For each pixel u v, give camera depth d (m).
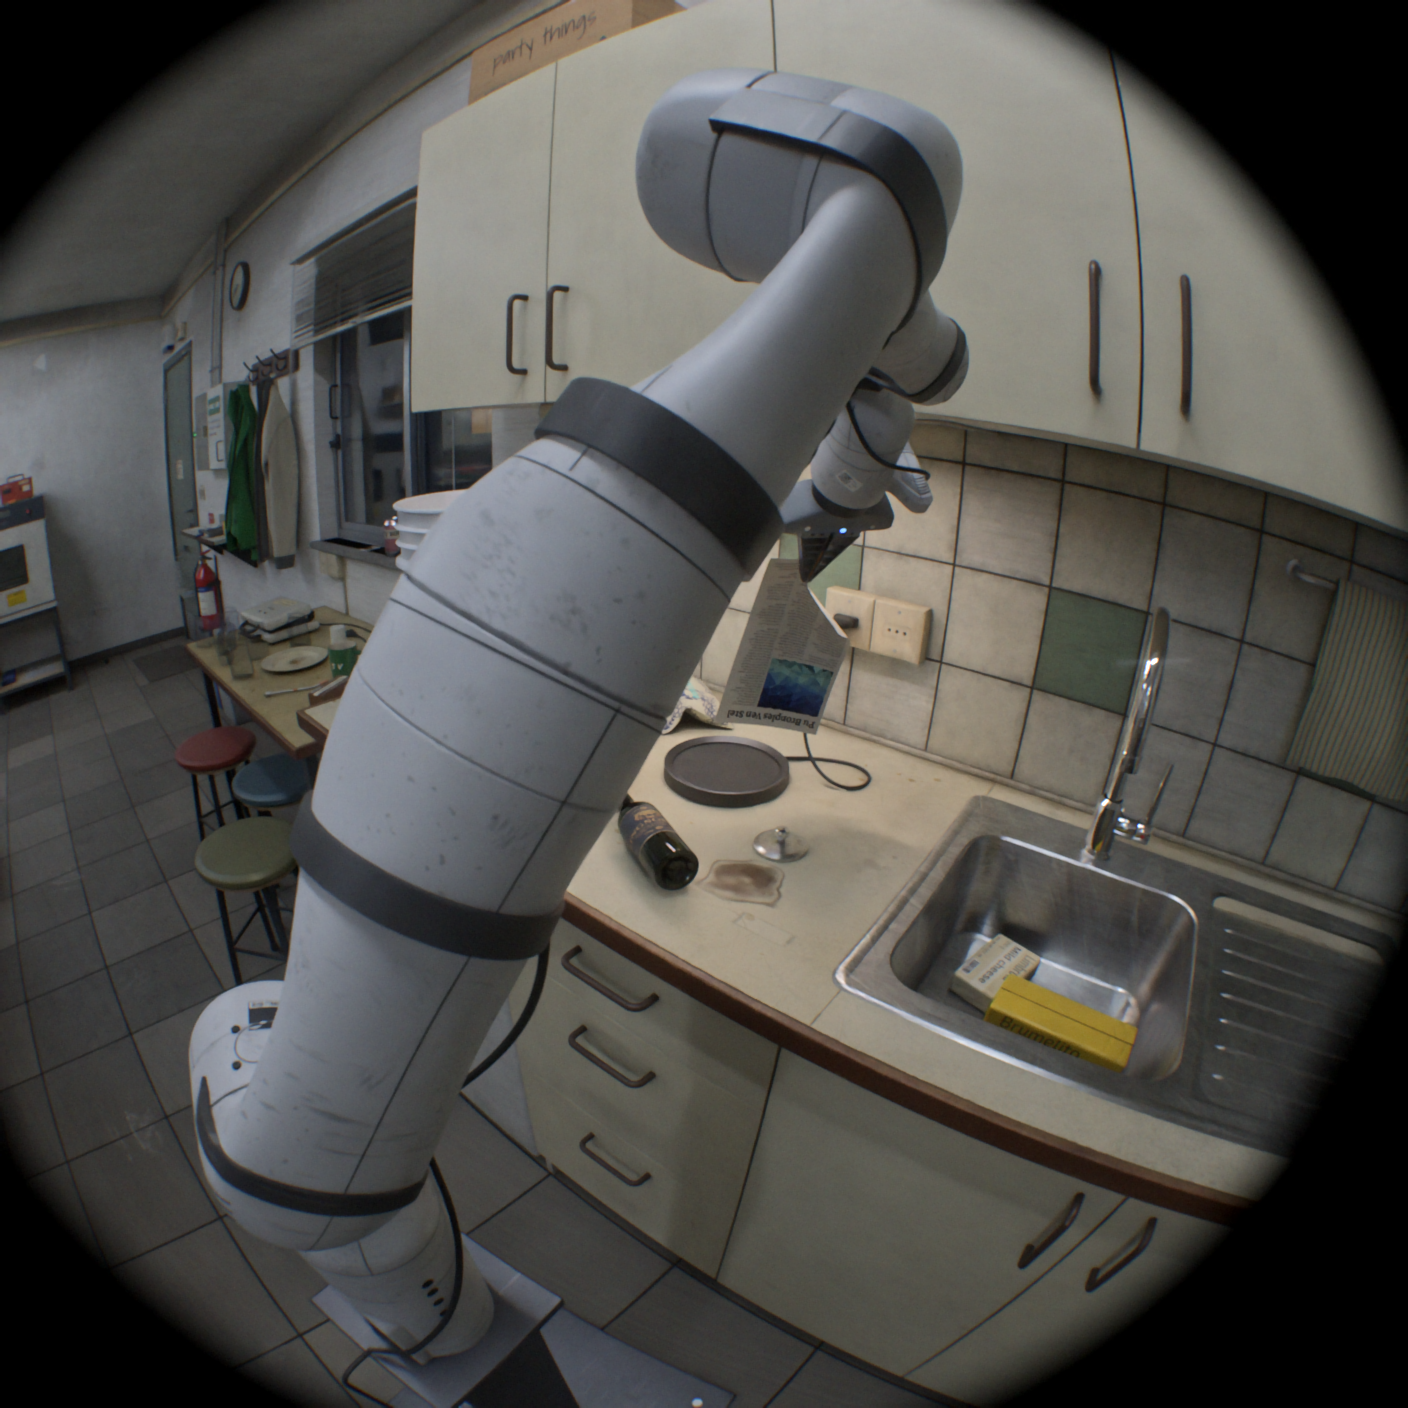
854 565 1.072
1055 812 0.910
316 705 1.231
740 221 0.192
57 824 2.206
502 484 0.176
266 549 2.424
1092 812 0.896
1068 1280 0.443
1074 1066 0.490
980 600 0.948
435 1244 0.265
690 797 0.957
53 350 3.124
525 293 0.935
